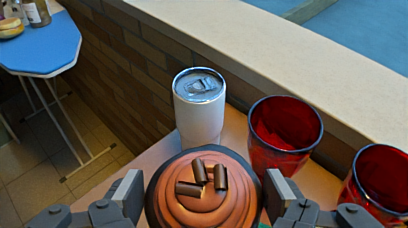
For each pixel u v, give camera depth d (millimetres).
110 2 818
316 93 485
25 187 1451
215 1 739
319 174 508
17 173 1513
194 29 635
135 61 941
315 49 581
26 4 878
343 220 100
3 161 1568
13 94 1965
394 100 472
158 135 1141
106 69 1211
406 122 435
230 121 603
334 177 503
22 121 1780
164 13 693
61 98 1933
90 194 483
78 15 1131
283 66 538
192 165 137
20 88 1986
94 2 945
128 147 1619
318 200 472
